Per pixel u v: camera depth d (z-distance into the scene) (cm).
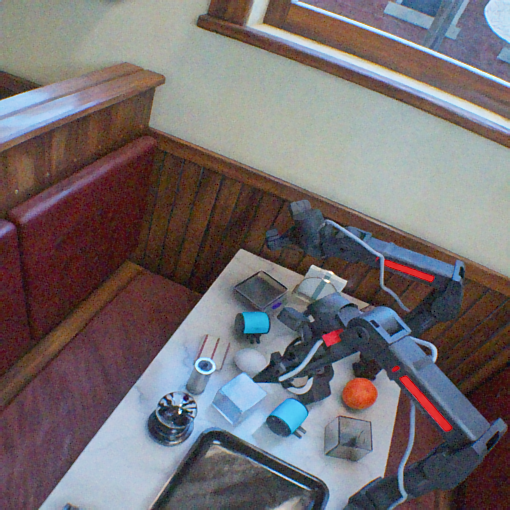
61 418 110.3
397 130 104.2
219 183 131.8
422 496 119.6
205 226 144.4
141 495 78.1
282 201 128.3
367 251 91.2
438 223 115.8
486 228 111.7
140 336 137.5
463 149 101.4
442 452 58.7
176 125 124.5
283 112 111.4
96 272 130.0
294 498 85.1
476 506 105.2
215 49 106.6
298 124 112.1
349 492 89.2
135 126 117.9
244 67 107.2
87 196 102.0
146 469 82.2
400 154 107.7
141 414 90.9
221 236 144.8
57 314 119.0
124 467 81.3
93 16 111.0
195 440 86.8
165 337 139.9
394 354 62.7
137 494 78.0
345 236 92.4
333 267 136.9
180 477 82.0
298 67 102.7
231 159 124.3
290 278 137.8
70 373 121.0
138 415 90.5
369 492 74.9
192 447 85.5
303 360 73.4
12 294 92.5
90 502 74.5
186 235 149.9
